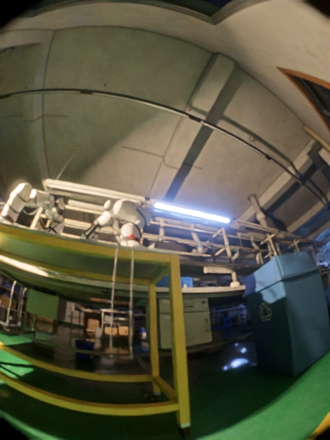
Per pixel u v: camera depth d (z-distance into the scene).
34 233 0.481
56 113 1.958
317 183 3.628
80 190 1.688
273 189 3.697
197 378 0.865
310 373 0.349
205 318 1.079
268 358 0.690
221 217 2.340
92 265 0.754
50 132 2.233
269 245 3.193
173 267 0.625
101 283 0.920
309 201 4.363
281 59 0.564
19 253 0.658
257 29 0.338
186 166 3.321
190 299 1.137
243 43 0.663
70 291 1.191
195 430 0.221
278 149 2.862
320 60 0.230
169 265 0.642
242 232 2.968
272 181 3.677
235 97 2.050
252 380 0.606
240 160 3.186
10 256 0.652
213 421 0.270
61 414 0.171
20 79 1.054
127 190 3.791
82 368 0.884
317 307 0.655
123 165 3.188
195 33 0.852
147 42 1.261
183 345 0.451
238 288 1.281
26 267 0.737
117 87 1.856
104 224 1.269
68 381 0.541
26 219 4.343
